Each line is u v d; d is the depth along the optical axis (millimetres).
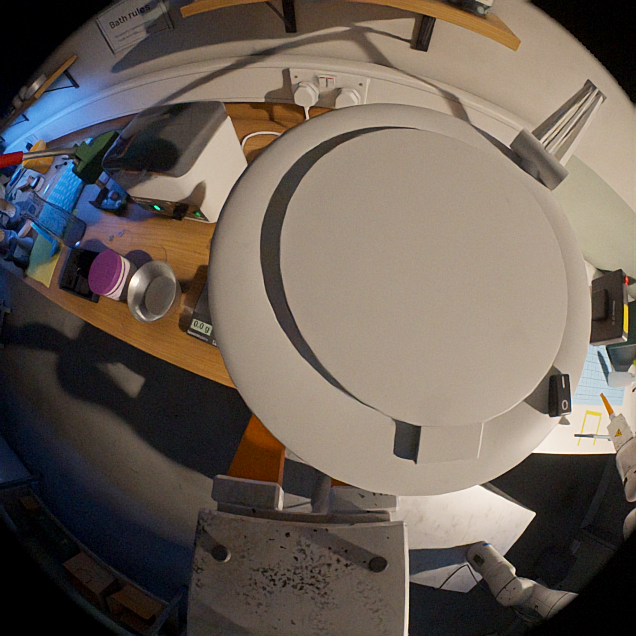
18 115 199
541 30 108
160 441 1248
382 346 78
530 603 220
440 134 93
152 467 1218
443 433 73
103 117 463
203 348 432
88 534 1075
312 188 88
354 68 323
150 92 399
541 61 168
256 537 65
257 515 83
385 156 90
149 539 1114
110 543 1078
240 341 82
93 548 1045
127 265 422
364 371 77
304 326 80
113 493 1172
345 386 77
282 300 85
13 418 1238
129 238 476
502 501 603
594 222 423
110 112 447
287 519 83
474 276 81
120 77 354
